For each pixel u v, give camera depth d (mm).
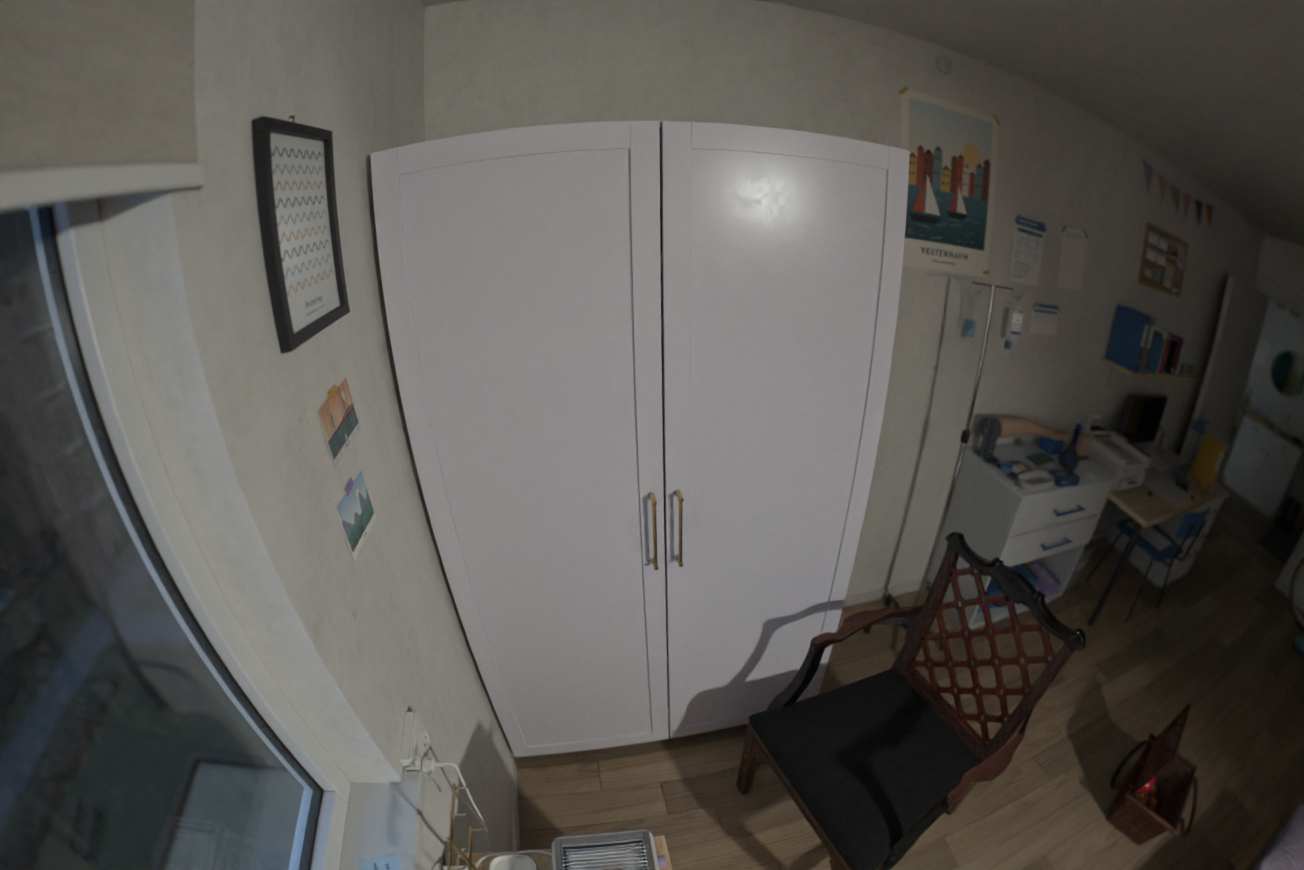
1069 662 2134
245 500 482
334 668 654
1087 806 1456
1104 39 780
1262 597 2235
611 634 1571
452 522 1261
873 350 1261
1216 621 2155
